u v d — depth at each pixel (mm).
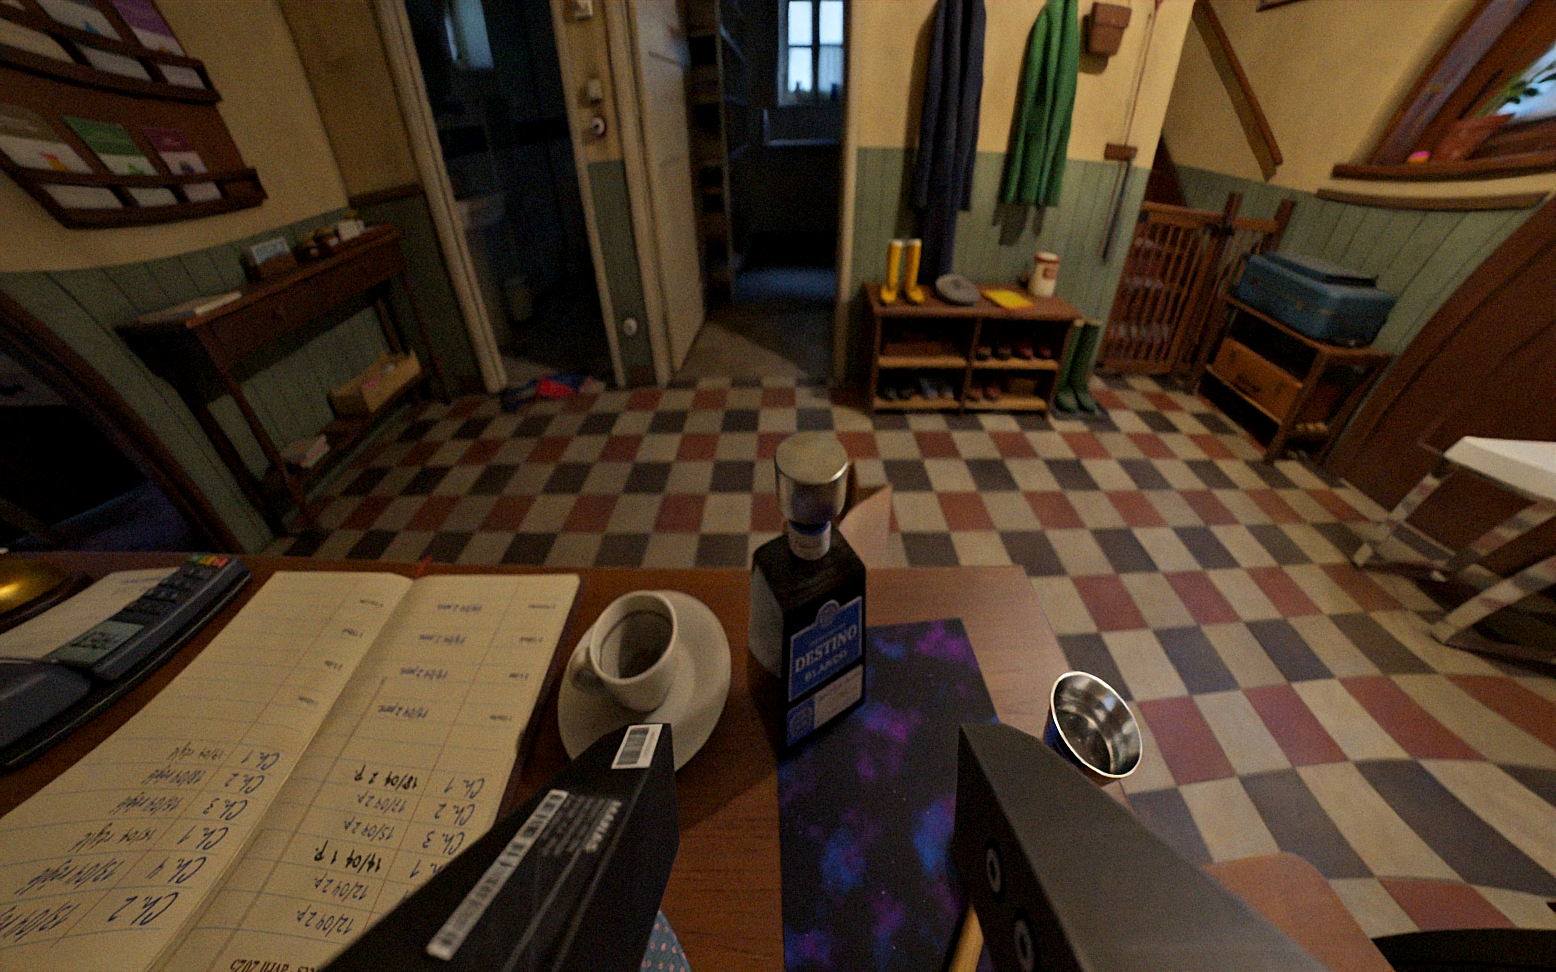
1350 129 1612
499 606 377
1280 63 1865
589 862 59
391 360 2196
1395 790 850
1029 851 57
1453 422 1364
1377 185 1537
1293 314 1644
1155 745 994
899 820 263
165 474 1272
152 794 247
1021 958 55
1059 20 1514
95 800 246
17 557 450
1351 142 1611
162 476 1267
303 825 242
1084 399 2152
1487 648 1087
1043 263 1911
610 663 313
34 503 1694
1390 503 1526
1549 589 1209
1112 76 1651
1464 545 1340
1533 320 1228
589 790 74
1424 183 1416
